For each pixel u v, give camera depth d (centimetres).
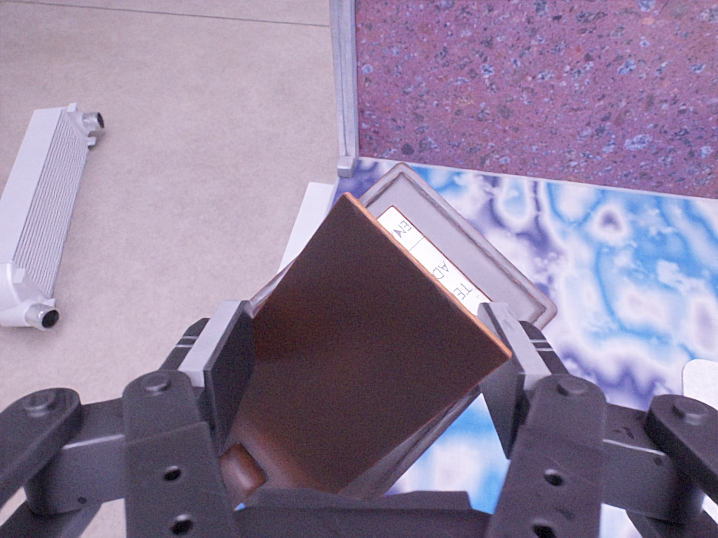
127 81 205.5
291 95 197.9
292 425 14.2
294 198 165.2
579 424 8.4
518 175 58.6
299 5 239.1
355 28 47.7
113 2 244.2
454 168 59.6
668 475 8.5
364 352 12.2
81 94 200.9
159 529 5.8
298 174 171.7
